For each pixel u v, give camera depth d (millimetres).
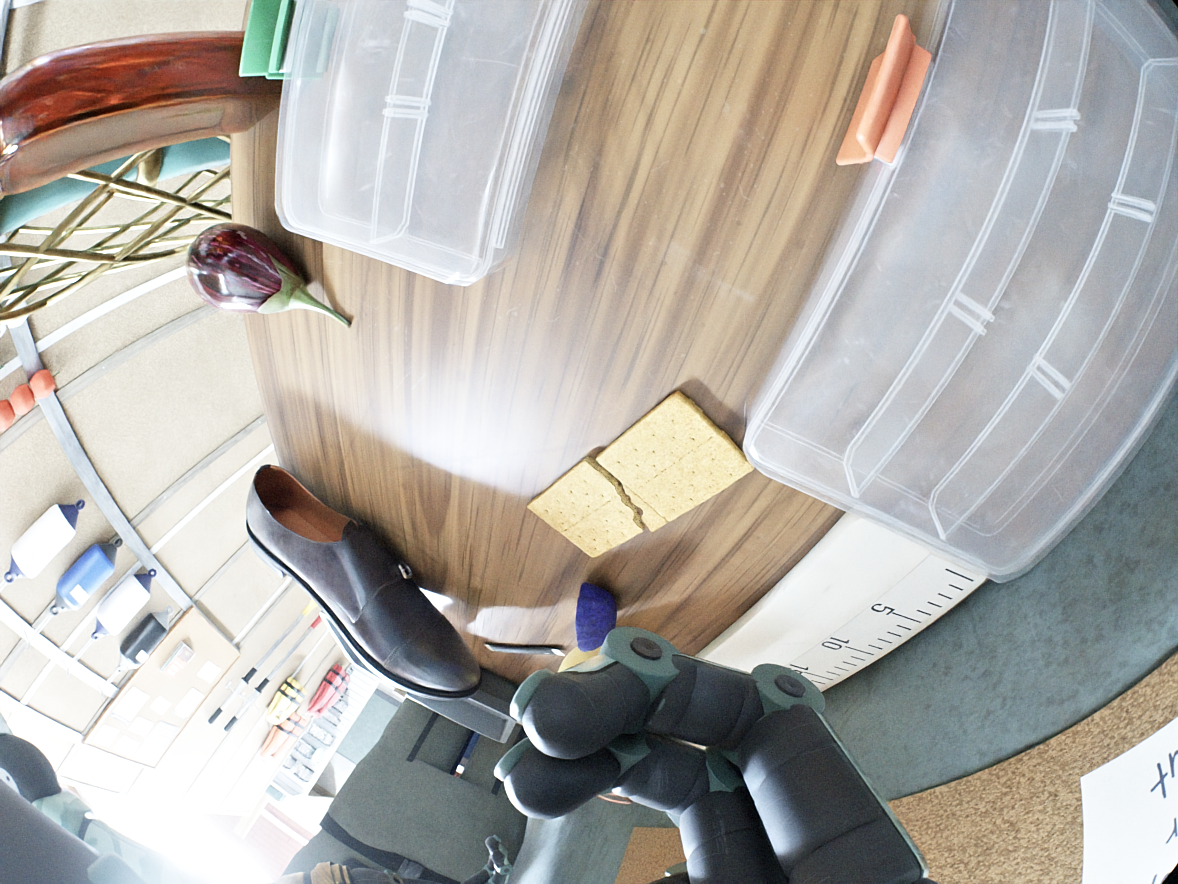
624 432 217
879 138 76
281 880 146
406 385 251
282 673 2243
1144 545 74
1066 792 52
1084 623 99
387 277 210
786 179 128
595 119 137
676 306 172
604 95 130
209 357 1178
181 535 1250
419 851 529
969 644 179
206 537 1400
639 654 54
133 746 900
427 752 710
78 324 617
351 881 168
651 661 54
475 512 300
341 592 321
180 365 1060
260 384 316
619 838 483
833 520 203
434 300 209
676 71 117
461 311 208
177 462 1163
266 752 2018
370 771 639
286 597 2130
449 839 566
